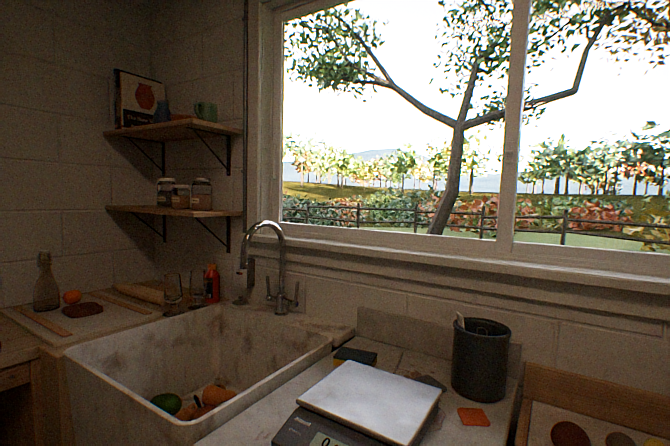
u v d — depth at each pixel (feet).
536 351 2.999
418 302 3.546
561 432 2.336
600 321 2.745
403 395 2.378
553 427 2.415
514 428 3.131
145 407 2.382
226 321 4.488
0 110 4.296
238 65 4.717
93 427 2.913
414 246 3.686
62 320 3.960
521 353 3.063
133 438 2.535
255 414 2.446
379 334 3.732
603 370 2.754
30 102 4.531
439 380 2.980
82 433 3.062
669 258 2.705
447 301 3.386
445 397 2.726
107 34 5.226
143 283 5.707
